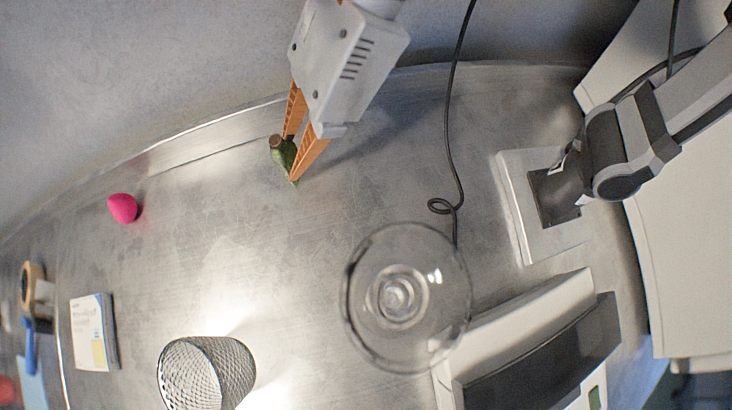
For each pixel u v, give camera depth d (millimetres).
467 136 349
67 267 253
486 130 354
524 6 293
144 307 253
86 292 245
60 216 273
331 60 158
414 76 315
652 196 227
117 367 210
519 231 293
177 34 215
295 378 242
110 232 285
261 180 320
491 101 374
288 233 297
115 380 206
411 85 330
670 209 190
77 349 188
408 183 322
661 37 144
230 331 255
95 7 125
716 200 95
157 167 307
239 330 256
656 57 167
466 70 323
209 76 287
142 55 210
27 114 131
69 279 246
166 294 263
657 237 219
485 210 311
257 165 327
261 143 339
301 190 316
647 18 157
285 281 278
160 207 303
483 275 283
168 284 268
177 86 276
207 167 326
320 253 291
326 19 155
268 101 290
